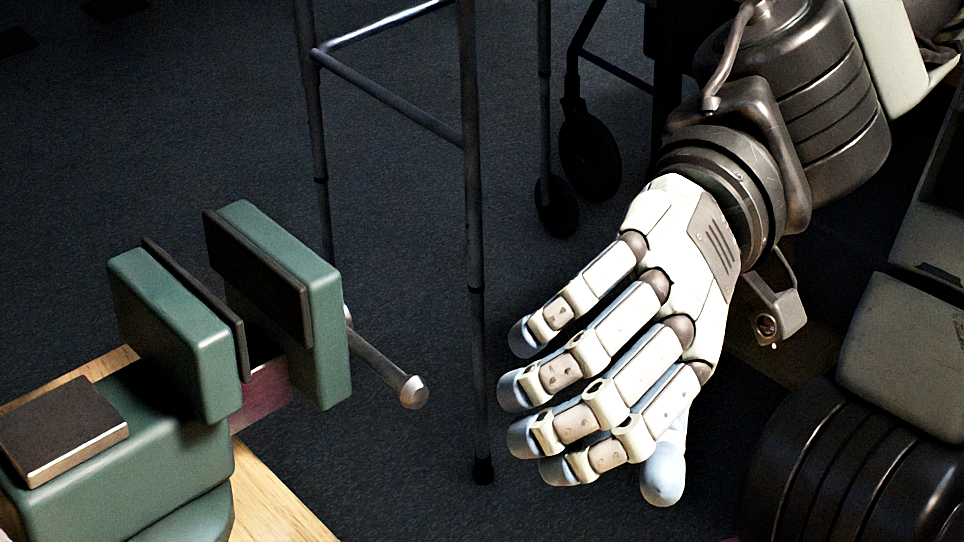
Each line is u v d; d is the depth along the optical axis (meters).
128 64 3.433
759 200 0.550
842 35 0.594
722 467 2.125
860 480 0.817
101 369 0.895
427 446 2.191
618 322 0.481
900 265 0.858
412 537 2.023
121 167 2.992
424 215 2.779
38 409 0.716
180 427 0.725
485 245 2.677
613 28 3.506
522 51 3.411
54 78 3.381
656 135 1.926
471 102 1.773
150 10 3.716
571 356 0.477
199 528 0.746
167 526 0.740
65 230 2.781
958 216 0.848
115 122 3.172
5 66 3.450
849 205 1.961
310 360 0.753
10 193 2.915
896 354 0.844
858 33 0.622
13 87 3.347
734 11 1.731
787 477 0.843
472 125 1.790
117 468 0.704
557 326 0.486
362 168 2.949
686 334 0.491
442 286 2.565
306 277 0.732
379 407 2.276
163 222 2.793
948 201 0.865
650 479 0.483
